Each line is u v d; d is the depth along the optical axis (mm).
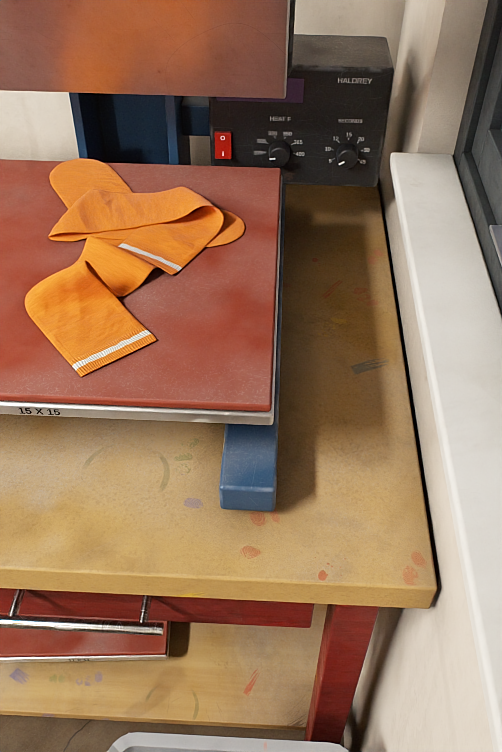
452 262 646
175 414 568
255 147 857
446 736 571
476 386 535
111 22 617
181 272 679
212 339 612
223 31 623
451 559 578
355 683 845
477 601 412
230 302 648
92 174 803
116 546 623
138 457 692
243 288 662
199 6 589
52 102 1032
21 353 598
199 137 1059
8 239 715
